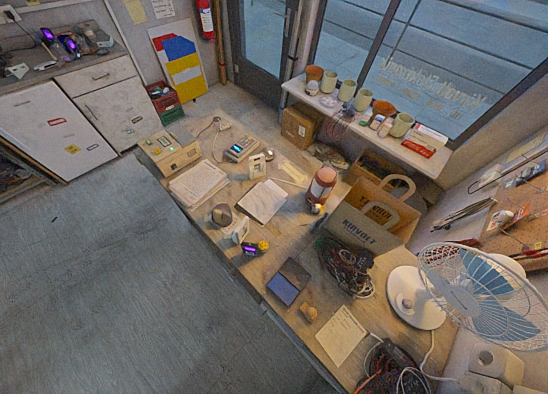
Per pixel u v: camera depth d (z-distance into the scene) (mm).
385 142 1657
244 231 794
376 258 807
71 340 1343
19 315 1395
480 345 549
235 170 994
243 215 869
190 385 1265
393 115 1815
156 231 1769
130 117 1965
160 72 2361
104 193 1932
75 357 1300
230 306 1505
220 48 2596
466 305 483
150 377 1273
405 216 707
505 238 781
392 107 1730
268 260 776
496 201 985
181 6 2116
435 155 1614
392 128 1641
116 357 1313
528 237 697
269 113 2724
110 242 1694
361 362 630
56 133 1641
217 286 1571
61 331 1364
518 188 931
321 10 1716
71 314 1417
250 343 1396
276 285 718
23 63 1374
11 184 1744
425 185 1778
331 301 715
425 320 681
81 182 1979
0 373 1239
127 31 1929
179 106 2439
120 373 1274
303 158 2334
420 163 1557
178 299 1508
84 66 1506
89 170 2058
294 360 1363
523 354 497
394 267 793
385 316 701
